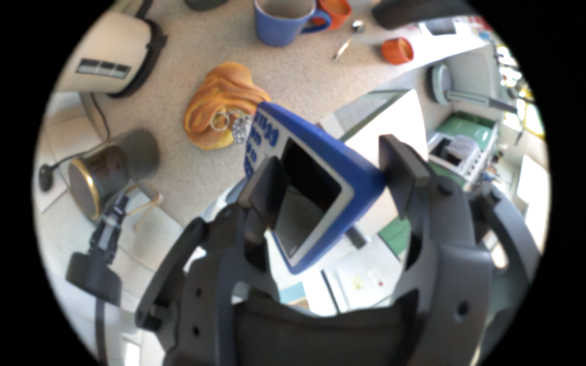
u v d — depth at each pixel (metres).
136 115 0.164
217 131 0.190
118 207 0.100
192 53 0.145
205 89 0.157
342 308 0.734
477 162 0.640
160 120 0.189
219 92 0.168
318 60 0.198
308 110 0.246
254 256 0.055
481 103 0.447
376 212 0.452
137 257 0.158
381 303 0.653
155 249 0.206
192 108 0.170
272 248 0.429
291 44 0.176
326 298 0.852
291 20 0.096
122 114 0.147
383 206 0.446
